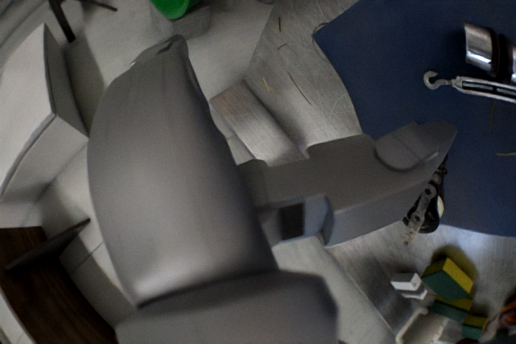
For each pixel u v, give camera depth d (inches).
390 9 4.43
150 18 15.35
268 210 2.08
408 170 1.97
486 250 5.23
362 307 16.41
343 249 15.66
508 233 3.60
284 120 14.97
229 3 16.66
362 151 2.20
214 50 16.55
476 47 2.15
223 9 17.49
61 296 7.25
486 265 5.27
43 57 6.54
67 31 10.48
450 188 6.65
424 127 2.37
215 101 14.80
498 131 3.31
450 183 6.55
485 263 5.35
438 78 4.75
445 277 7.68
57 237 8.18
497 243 4.41
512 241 3.32
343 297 16.02
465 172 5.54
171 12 11.47
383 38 5.58
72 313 7.09
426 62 4.78
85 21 12.98
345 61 7.76
